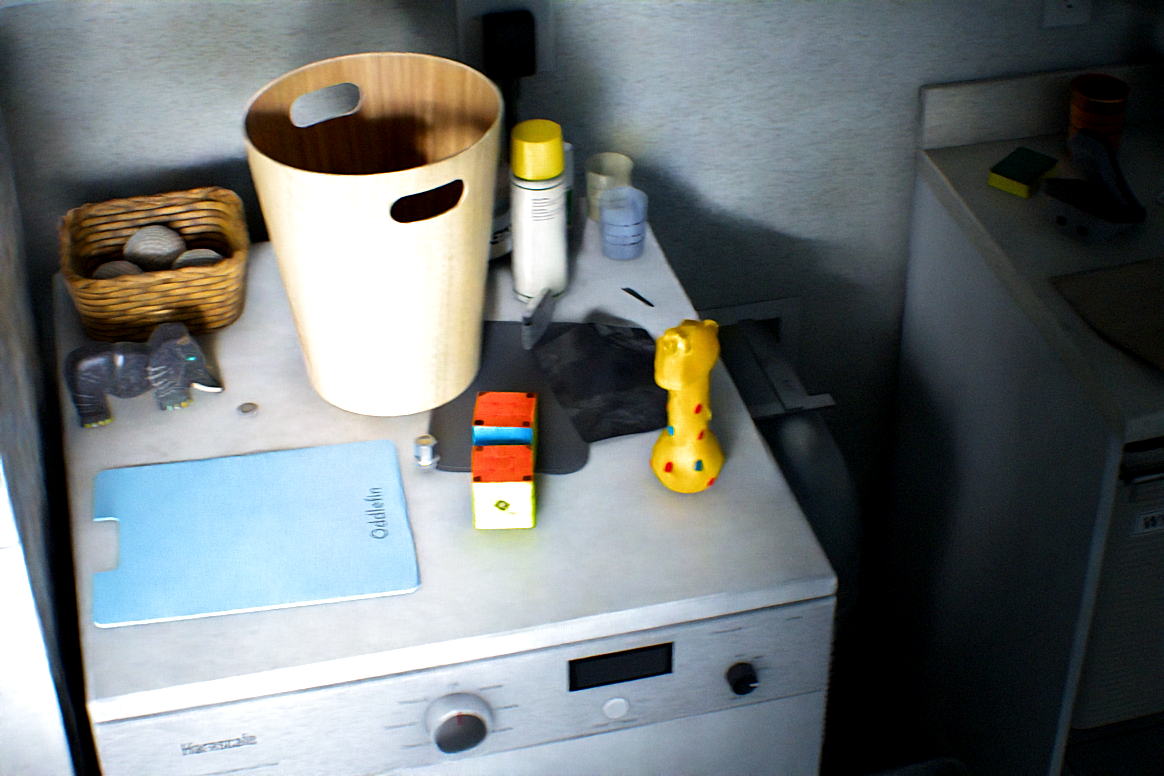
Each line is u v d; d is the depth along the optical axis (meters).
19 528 1.651
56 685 1.764
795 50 2.555
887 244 2.762
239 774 1.832
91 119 2.364
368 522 1.943
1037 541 2.487
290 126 2.073
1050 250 2.470
